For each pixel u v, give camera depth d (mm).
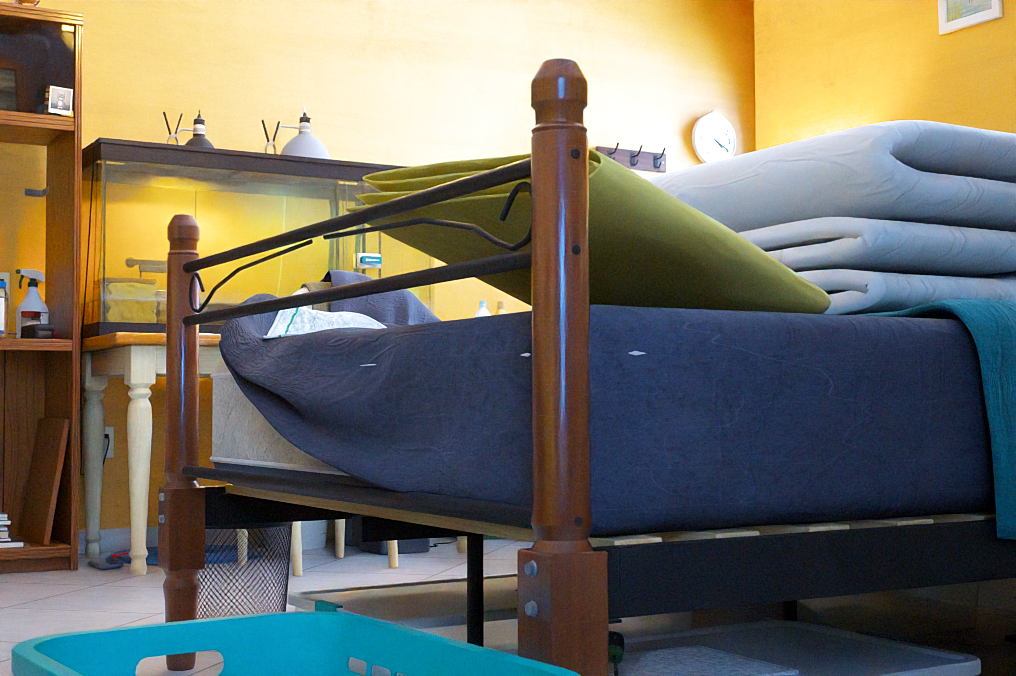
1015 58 3466
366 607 2573
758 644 2157
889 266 2266
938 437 1859
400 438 1944
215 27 5217
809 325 1760
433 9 5706
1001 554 1867
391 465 1917
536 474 1509
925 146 2192
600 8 6145
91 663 1543
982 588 3511
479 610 2258
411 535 2193
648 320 1629
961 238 2206
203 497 2728
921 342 1854
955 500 1875
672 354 1633
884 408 1811
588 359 1518
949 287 2196
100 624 3286
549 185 1509
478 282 5764
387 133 5573
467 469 1733
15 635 3134
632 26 6232
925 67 3723
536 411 1512
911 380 1839
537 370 1512
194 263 2666
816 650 2102
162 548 2724
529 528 1747
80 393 4567
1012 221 2374
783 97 4216
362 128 5517
